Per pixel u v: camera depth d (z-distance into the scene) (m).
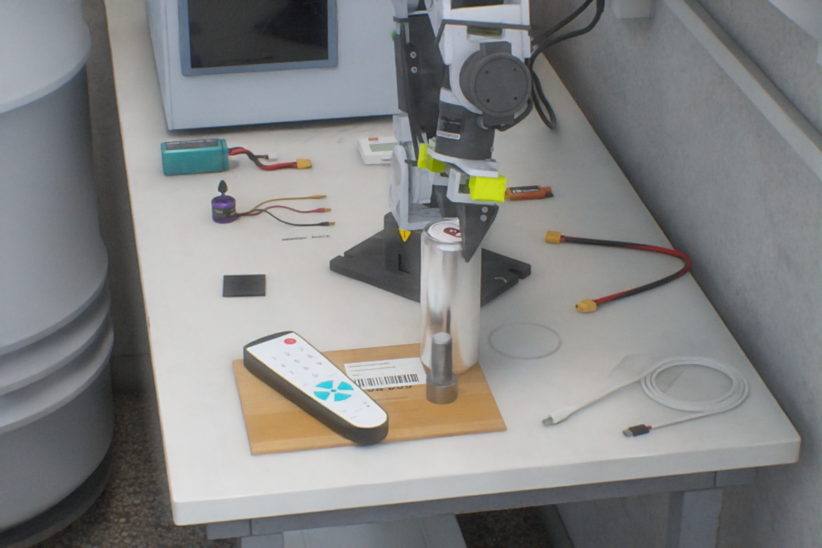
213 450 1.766
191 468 1.740
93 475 2.890
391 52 2.377
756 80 1.842
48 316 2.630
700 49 2.042
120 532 2.932
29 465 2.695
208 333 1.956
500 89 1.712
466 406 1.825
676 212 2.172
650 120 2.241
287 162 2.305
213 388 1.862
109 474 2.910
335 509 1.727
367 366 1.890
